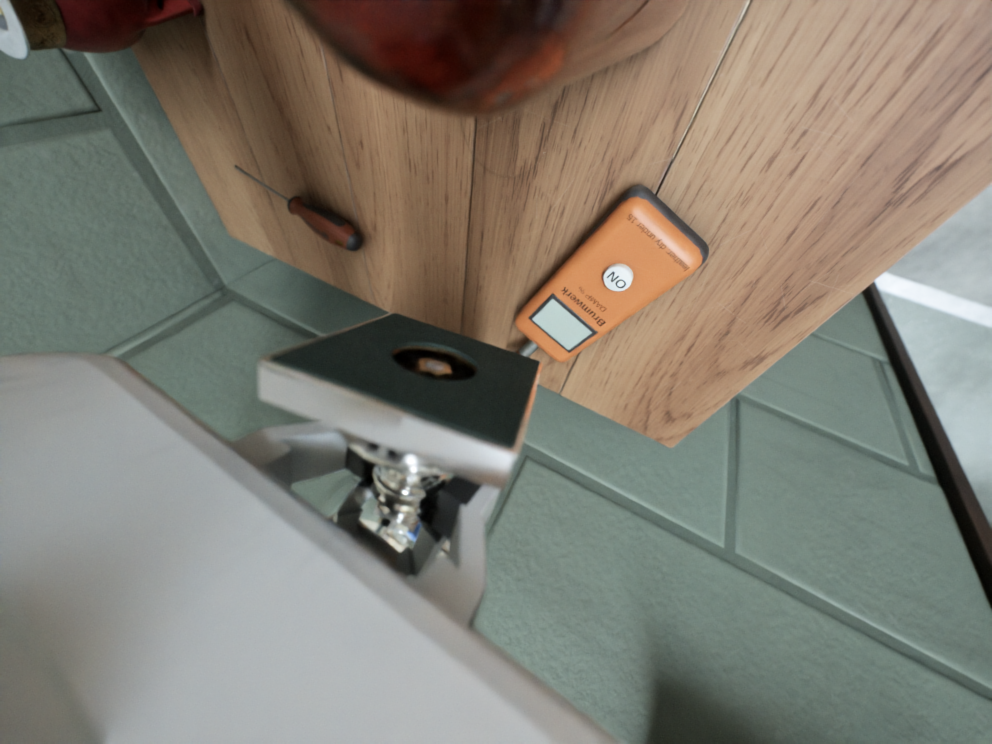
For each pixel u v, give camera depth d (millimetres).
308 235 369
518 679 61
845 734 258
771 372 505
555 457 374
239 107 294
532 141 205
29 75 269
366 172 277
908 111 135
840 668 284
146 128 341
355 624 61
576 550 316
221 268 463
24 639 51
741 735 250
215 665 52
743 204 178
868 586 328
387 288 367
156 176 364
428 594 75
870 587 328
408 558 104
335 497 118
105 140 320
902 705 273
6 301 308
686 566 319
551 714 57
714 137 166
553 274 259
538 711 57
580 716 59
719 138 165
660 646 278
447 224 274
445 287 324
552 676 258
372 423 76
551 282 237
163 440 82
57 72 280
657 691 260
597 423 408
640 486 364
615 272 202
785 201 169
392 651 59
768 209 175
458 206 258
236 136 319
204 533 67
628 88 169
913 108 134
